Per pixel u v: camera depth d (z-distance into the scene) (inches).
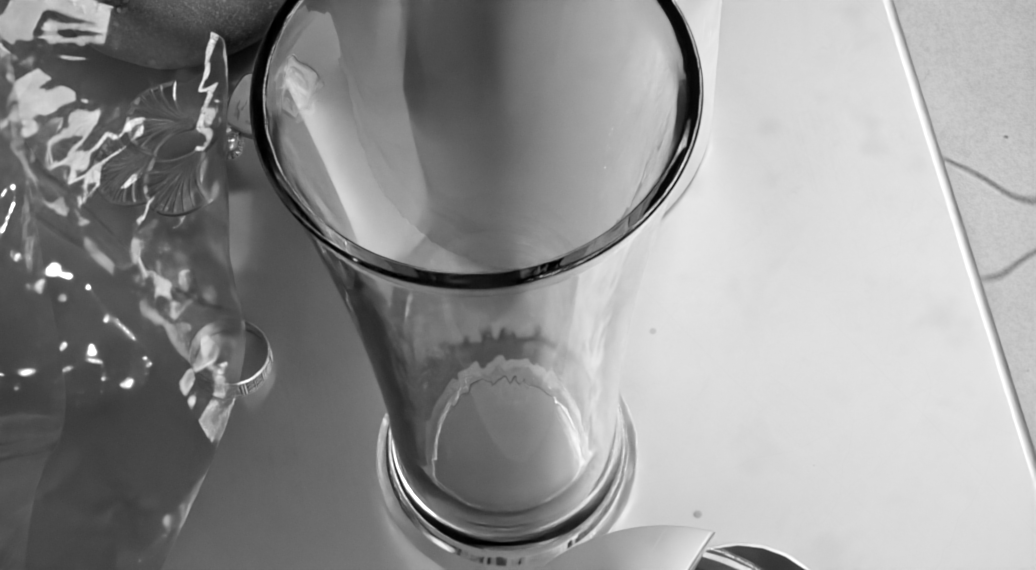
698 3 20.52
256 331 22.53
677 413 22.10
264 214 23.28
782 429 21.98
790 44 24.04
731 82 23.84
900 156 23.36
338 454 22.01
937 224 22.97
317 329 22.65
